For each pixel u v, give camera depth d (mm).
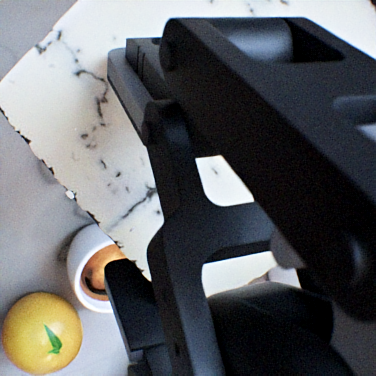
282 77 60
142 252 151
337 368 58
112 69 122
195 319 77
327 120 52
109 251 389
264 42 78
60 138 142
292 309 81
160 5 133
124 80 114
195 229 83
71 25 133
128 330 153
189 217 84
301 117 52
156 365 146
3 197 381
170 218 83
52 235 411
